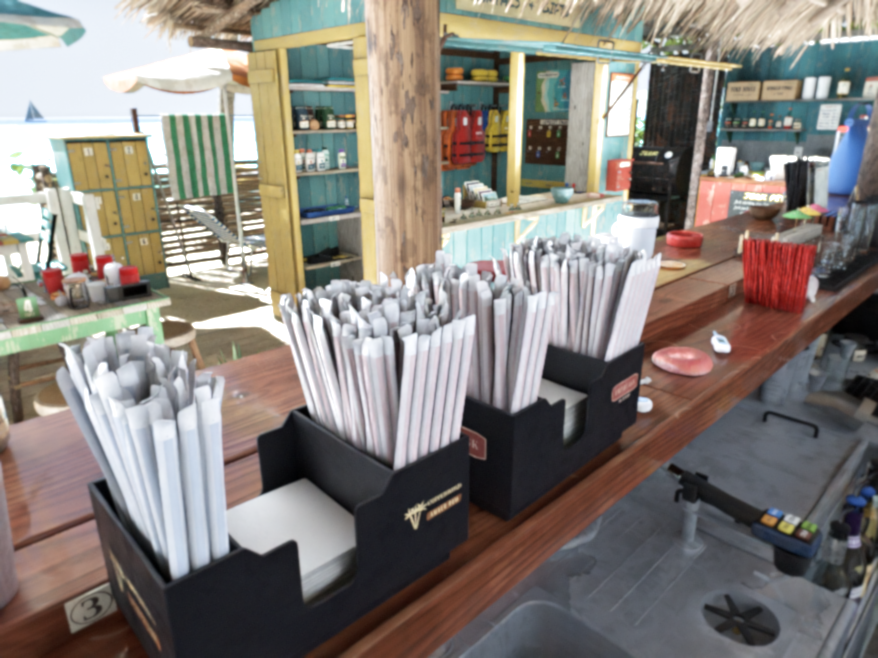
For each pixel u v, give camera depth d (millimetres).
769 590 1028
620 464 768
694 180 5945
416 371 487
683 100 7911
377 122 743
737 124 7381
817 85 6825
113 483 456
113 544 472
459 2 3521
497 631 962
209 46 4297
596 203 4657
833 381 1825
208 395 390
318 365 566
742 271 1551
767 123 7268
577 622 975
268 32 4139
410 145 733
